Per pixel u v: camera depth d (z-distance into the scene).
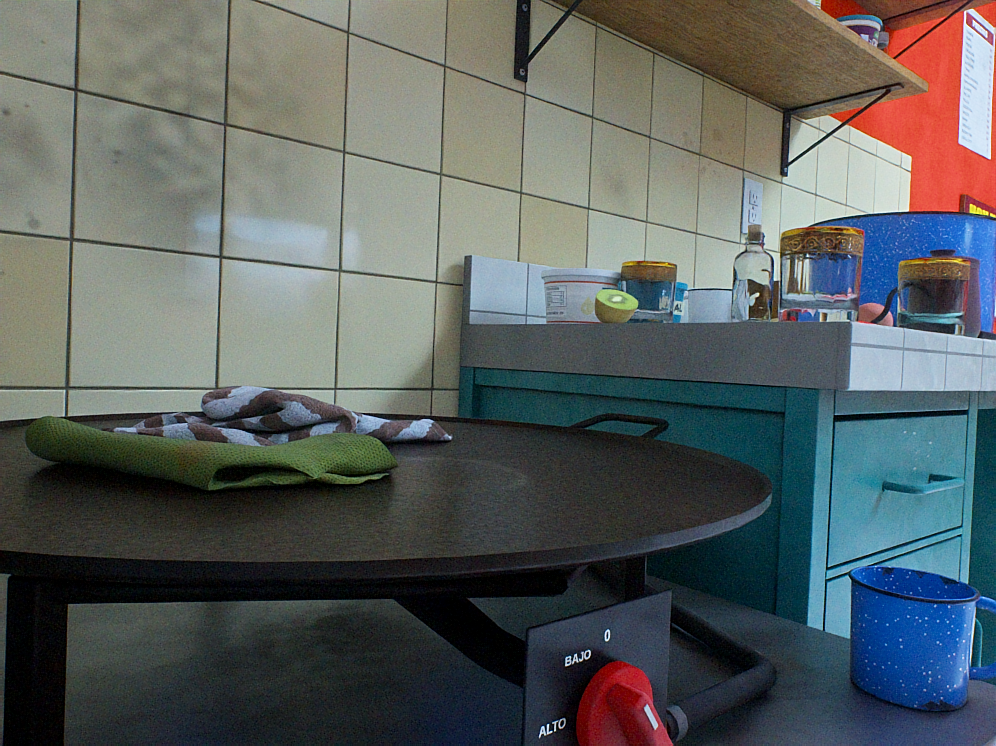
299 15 0.910
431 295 1.051
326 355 0.950
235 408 0.482
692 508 0.377
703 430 0.774
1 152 0.720
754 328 0.714
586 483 0.439
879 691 0.490
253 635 0.556
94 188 0.773
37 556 0.235
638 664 0.342
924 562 0.838
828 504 0.685
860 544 0.731
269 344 0.901
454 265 1.074
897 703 0.483
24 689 0.304
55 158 0.749
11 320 0.731
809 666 0.542
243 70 0.867
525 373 0.970
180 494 0.359
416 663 0.518
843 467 0.701
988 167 2.470
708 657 0.550
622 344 0.841
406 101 1.011
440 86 1.046
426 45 1.028
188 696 0.456
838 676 0.526
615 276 1.007
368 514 0.332
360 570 0.241
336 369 0.963
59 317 0.758
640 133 1.328
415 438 0.595
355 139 0.964
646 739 0.302
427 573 0.248
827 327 0.660
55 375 0.758
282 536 0.288
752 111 1.552
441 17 1.042
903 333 0.712
